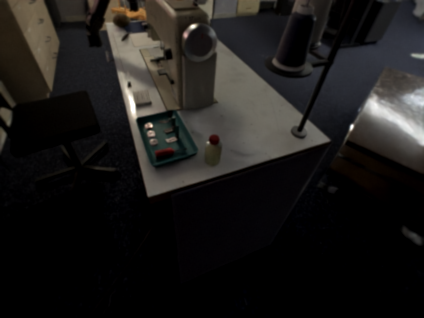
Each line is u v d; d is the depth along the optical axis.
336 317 0.993
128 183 1.463
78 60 2.686
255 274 1.107
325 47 3.327
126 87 0.847
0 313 0.949
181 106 0.755
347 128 1.968
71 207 1.325
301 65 0.467
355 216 1.356
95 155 1.575
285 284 1.081
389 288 1.082
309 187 1.498
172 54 0.664
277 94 0.857
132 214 1.310
